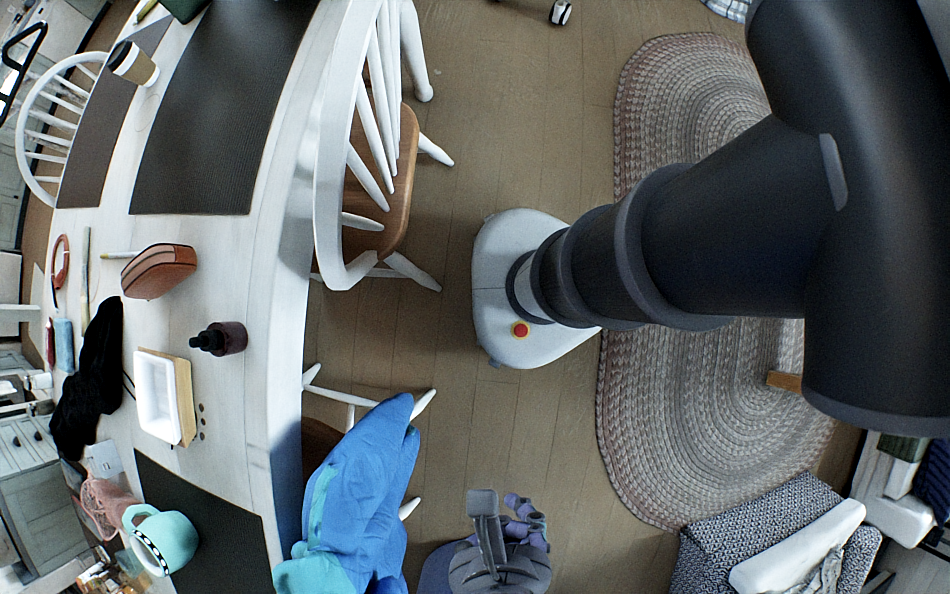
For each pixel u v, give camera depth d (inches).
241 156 13.74
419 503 41.56
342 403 42.39
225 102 13.96
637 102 43.81
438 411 42.23
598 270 9.94
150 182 13.82
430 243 43.28
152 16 14.95
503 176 43.61
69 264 13.84
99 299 13.63
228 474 13.05
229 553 12.68
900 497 23.35
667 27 44.87
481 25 45.13
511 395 42.24
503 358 32.38
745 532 33.59
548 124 43.94
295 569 9.20
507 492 41.54
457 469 41.80
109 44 48.37
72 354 13.26
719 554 31.72
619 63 44.43
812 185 2.59
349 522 12.36
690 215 5.40
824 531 24.22
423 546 41.16
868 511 29.21
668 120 43.61
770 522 33.03
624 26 44.85
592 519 41.10
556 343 32.27
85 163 14.17
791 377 35.87
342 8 14.24
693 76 43.94
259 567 12.64
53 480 20.72
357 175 14.11
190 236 13.68
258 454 13.10
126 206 13.89
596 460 41.61
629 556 40.57
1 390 19.94
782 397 41.15
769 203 3.38
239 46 14.19
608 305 10.69
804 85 2.34
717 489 40.65
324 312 43.02
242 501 12.97
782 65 2.60
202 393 13.27
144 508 11.35
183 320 13.47
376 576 15.59
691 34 44.41
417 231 43.38
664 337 42.07
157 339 13.45
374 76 12.56
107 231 13.85
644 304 7.70
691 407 41.44
